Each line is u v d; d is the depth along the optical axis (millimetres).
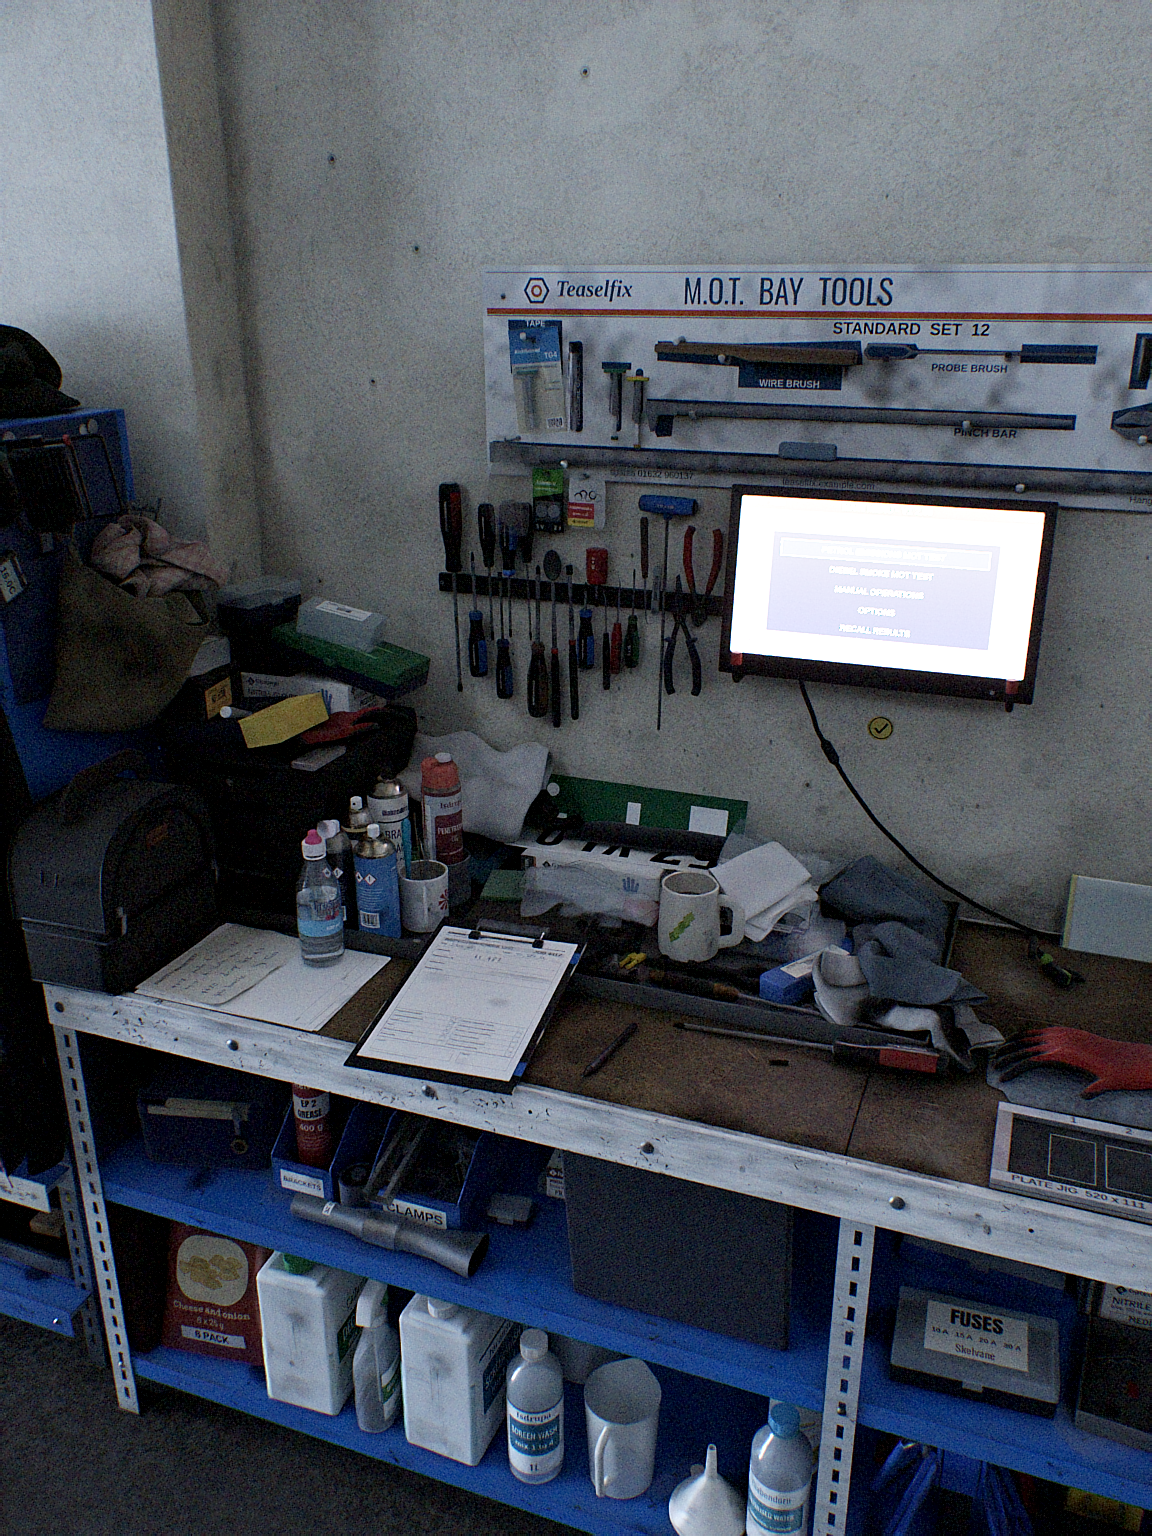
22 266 2089
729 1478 1892
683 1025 1729
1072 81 1602
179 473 2115
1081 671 1837
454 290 1981
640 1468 1843
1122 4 1557
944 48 1639
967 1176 1448
